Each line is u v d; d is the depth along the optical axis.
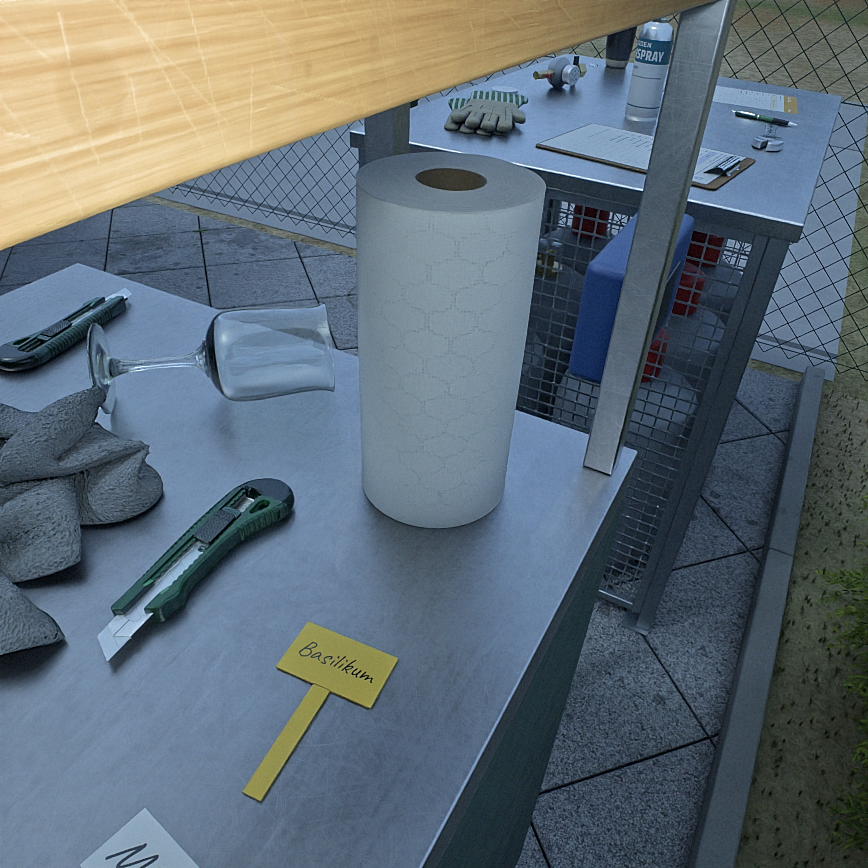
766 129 1.364
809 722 1.380
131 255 2.973
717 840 1.119
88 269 0.811
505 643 0.427
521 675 0.410
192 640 0.418
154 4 0.071
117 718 0.375
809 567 1.717
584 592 0.570
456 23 0.124
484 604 0.450
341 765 0.362
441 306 0.396
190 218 3.334
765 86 1.791
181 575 0.440
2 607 0.390
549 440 0.591
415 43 0.115
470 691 0.400
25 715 0.373
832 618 1.593
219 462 0.549
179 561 0.455
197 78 0.079
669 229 0.435
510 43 0.146
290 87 0.093
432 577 0.466
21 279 2.756
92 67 0.067
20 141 0.063
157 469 0.539
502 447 0.489
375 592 0.454
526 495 0.535
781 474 1.958
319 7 0.092
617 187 1.061
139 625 0.413
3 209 0.064
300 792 0.349
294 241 3.177
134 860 0.318
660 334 1.381
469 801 0.386
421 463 0.467
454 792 0.353
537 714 0.561
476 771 0.371
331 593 0.452
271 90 0.090
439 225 0.368
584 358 0.830
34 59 0.062
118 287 0.778
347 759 0.365
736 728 1.280
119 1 0.067
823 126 1.460
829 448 2.113
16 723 0.369
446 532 0.500
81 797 0.341
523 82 1.645
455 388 0.431
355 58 0.103
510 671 0.412
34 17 0.060
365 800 0.348
